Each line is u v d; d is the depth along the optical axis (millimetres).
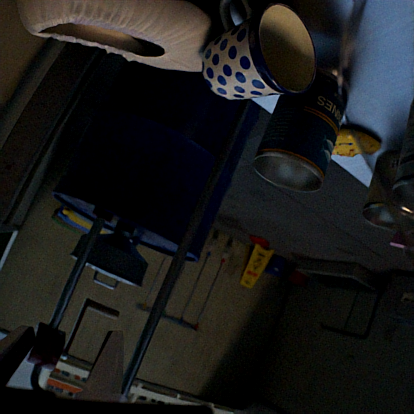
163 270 5192
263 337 5892
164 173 1138
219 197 1323
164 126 1150
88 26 313
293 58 348
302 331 5451
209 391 5407
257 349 5830
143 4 281
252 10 311
